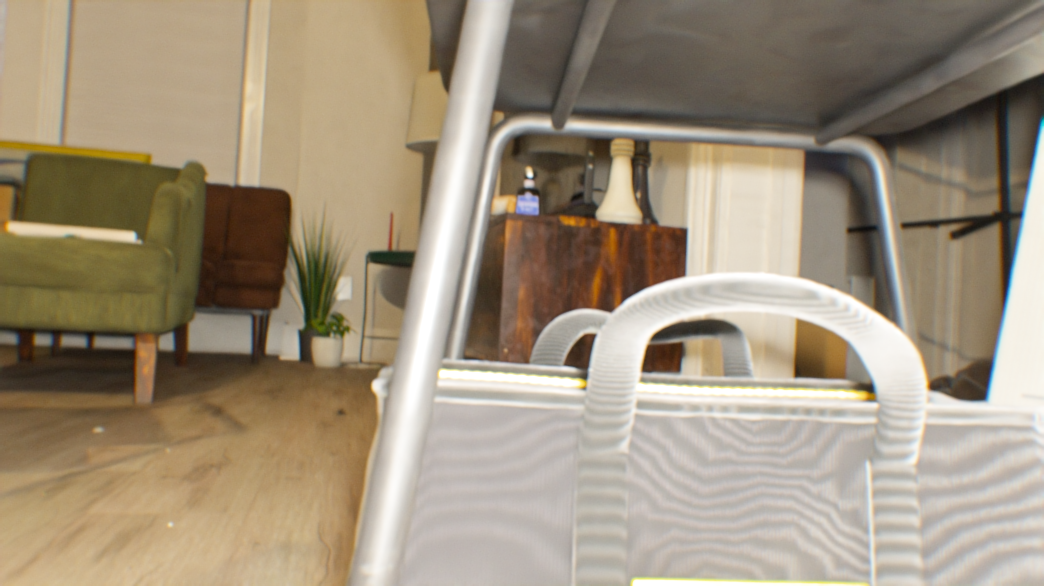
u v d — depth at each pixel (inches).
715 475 16.08
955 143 187.12
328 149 159.19
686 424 16.15
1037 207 30.52
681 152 79.70
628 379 15.26
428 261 11.99
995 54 17.41
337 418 75.83
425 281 11.94
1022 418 16.77
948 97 22.76
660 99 24.58
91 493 42.21
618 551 15.29
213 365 129.42
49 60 158.33
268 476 48.75
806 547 15.88
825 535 16.03
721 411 16.30
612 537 15.32
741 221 69.82
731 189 69.63
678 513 15.74
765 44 19.36
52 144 150.73
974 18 17.11
